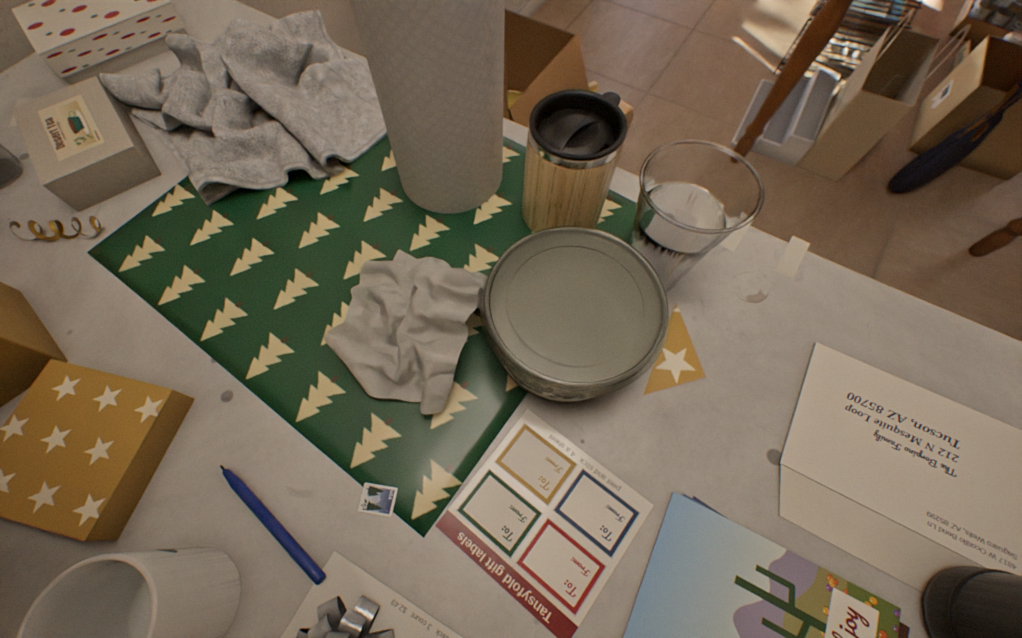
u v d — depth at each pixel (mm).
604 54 1744
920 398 398
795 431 388
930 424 388
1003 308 1246
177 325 449
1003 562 344
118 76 550
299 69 582
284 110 502
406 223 496
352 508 373
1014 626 272
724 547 351
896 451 379
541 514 367
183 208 513
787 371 415
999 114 1231
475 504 371
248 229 498
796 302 445
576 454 386
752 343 428
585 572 348
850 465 375
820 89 1485
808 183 1449
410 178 467
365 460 389
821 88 1487
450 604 342
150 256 485
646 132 1561
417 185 470
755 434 391
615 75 1691
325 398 413
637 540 358
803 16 1814
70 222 508
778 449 385
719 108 1604
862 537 354
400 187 519
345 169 533
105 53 593
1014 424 391
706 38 1772
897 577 343
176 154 544
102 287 470
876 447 381
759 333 432
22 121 514
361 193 516
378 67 356
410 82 352
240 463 390
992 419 389
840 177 1430
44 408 382
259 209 510
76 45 570
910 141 1506
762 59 1711
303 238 491
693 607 335
